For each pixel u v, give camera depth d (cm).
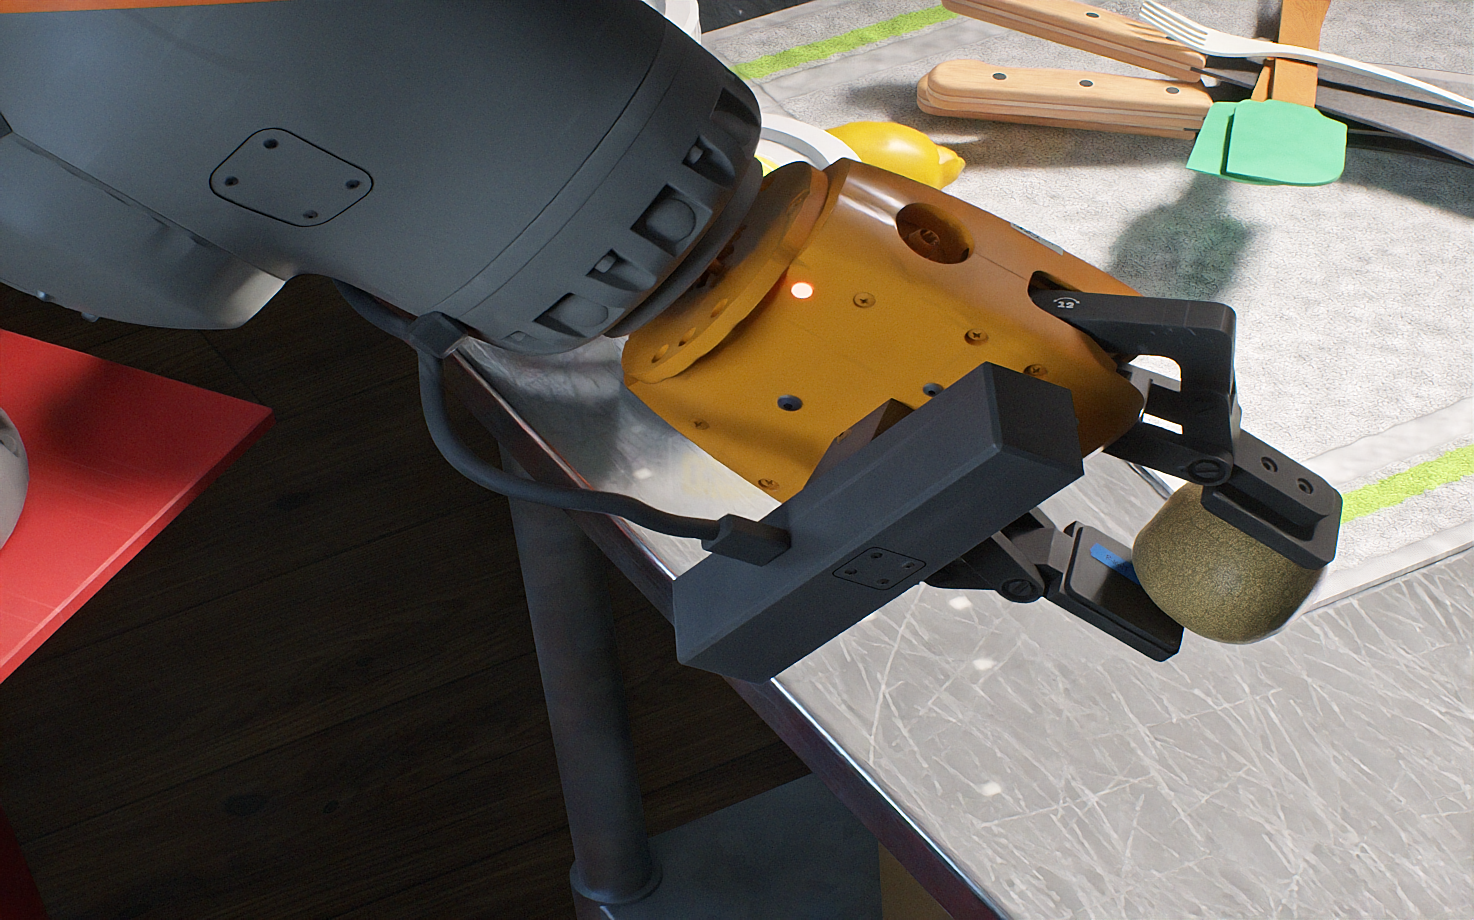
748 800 203.1
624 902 197.0
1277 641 128.2
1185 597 89.7
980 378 79.4
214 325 81.5
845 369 84.6
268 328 283.3
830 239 82.6
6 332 163.4
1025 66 157.7
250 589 258.8
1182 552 89.6
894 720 126.3
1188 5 161.0
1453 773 122.4
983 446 78.3
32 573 149.9
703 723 245.1
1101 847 120.8
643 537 134.9
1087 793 122.9
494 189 79.4
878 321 83.4
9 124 77.4
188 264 78.7
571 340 82.9
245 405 158.0
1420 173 149.6
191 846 238.6
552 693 183.7
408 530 262.9
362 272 81.8
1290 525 87.8
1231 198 148.9
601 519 137.4
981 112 153.4
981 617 130.2
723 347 84.8
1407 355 140.0
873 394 85.1
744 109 83.0
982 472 78.8
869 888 197.2
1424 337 140.8
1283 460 88.1
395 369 278.1
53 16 76.2
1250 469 87.0
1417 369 139.3
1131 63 151.0
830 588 82.9
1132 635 91.2
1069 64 157.6
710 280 86.3
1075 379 83.9
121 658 253.8
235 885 235.5
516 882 234.3
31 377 160.6
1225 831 121.0
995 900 119.2
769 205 85.8
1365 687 126.1
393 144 78.2
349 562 260.5
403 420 273.1
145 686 251.3
